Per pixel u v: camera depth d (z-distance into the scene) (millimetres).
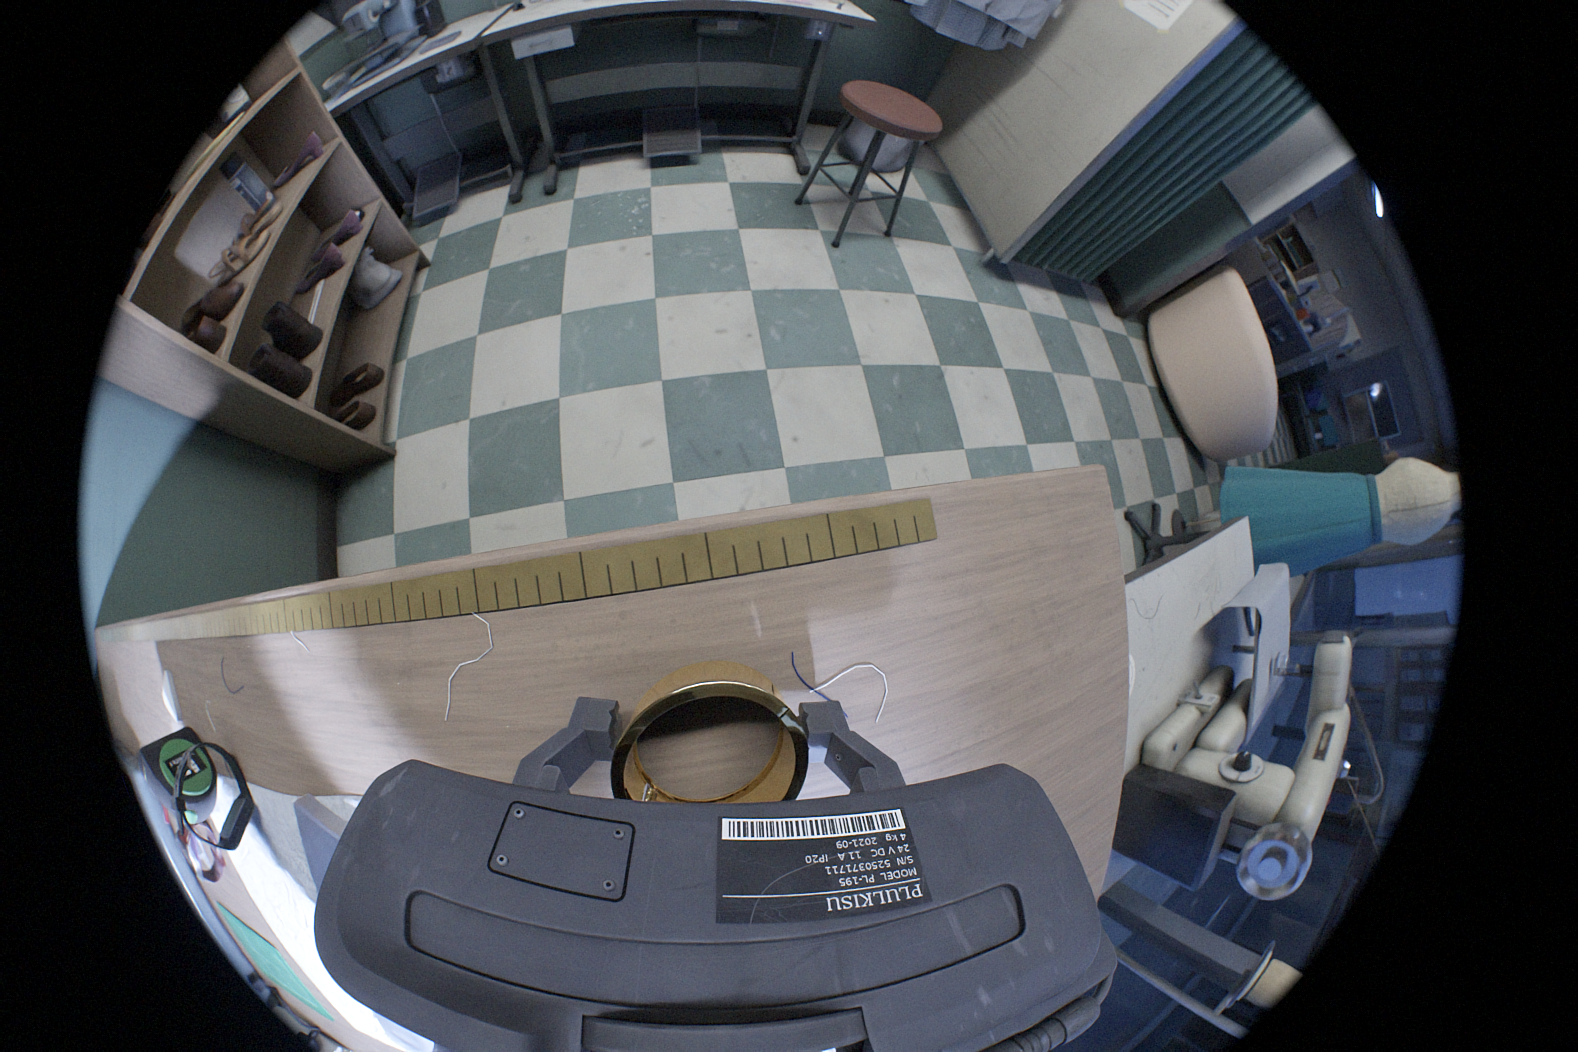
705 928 57
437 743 126
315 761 104
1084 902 52
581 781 136
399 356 941
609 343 1069
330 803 101
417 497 918
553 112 995
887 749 159
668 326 1104
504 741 133
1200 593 405
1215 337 1047
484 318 1010
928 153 1464
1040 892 59
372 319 839
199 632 82
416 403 942
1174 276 1085
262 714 96
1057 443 1302
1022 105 756
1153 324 1444
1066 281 1486
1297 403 2333
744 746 150
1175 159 499
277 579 559
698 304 1128
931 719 163
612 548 150
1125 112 442
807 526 163
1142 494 1385
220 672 87
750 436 1102
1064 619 182
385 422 914
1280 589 309
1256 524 691
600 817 78
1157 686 366
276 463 573
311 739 106
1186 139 398
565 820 75
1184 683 380
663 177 1179
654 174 1176
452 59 374
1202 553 415
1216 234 753
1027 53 576
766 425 1113
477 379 988
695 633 152
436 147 877
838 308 1205
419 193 874
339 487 857
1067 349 1396
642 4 431
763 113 1272
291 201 272
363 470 884
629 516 1024
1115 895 334
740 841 78
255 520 490
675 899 62
